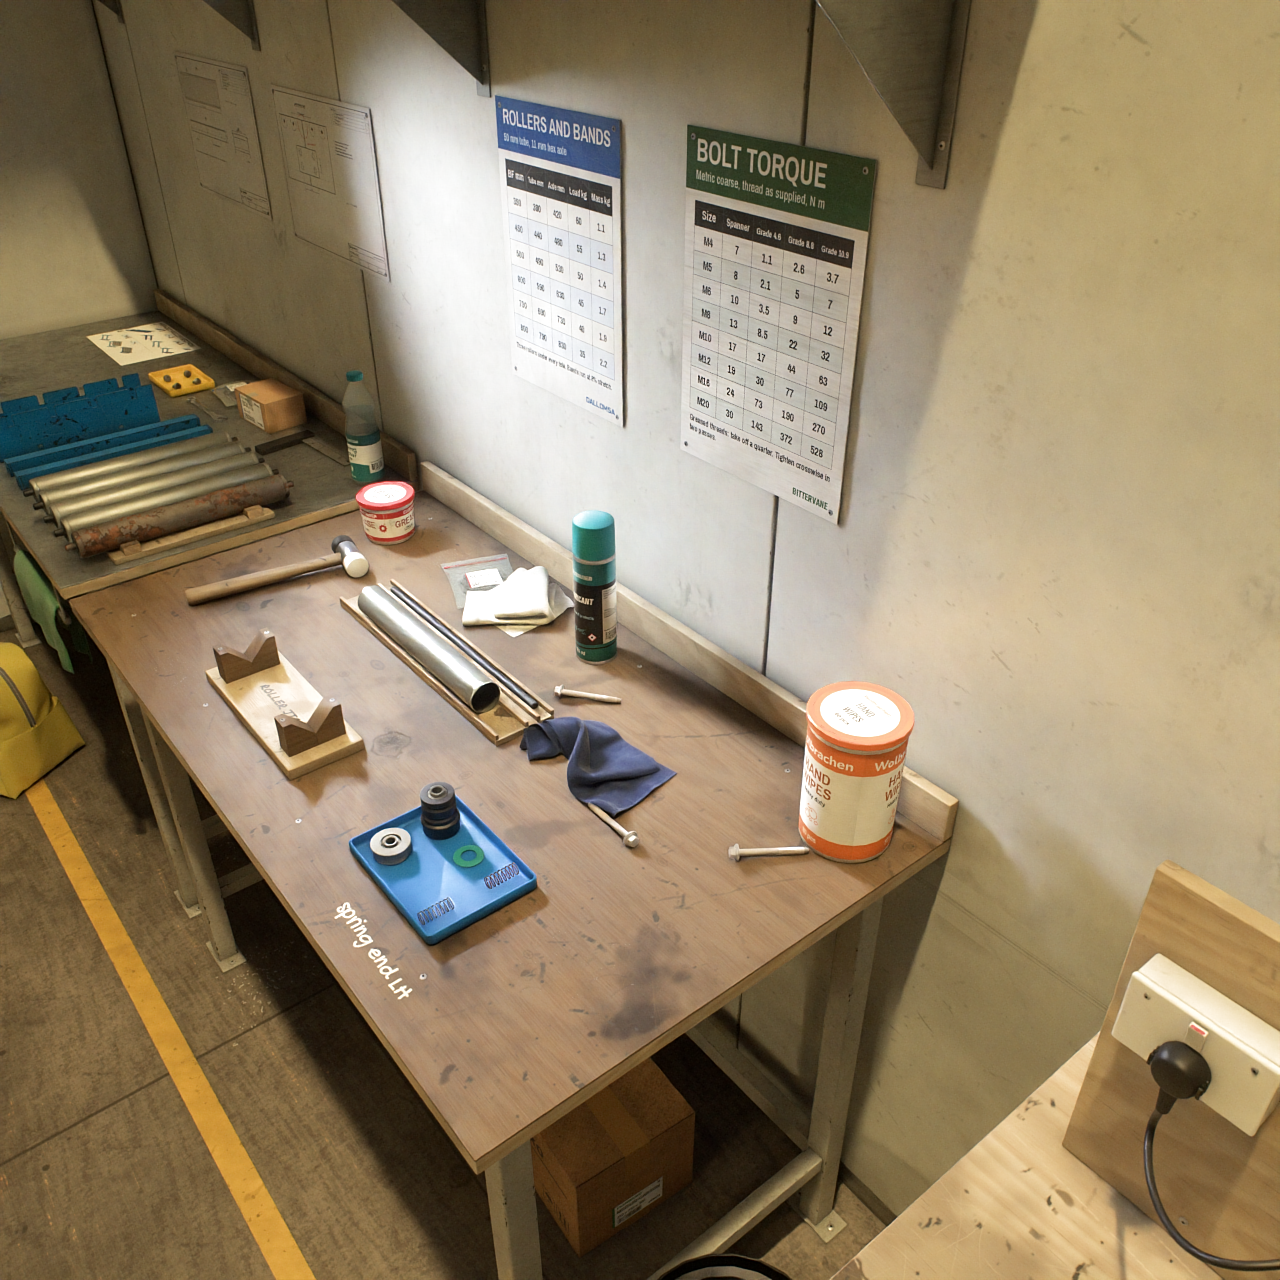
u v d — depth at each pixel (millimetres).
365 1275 1804
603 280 1591
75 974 2317
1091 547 1120
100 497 2105
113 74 2953
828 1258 1825
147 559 2022
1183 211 940
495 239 1781
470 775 1515
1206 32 881
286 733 1500
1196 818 1131
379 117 1937
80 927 2424
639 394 1621
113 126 3030
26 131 2911
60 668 3253
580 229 1593
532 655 1758
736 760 1540
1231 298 934
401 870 1362
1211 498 1006
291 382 2631
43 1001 2260
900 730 1288
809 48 1186
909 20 1008
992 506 1198
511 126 1638
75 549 2006
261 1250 1838
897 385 1243
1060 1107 1093
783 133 1248
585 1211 1767
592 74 1465
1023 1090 1480
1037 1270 962
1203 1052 841
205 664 1740
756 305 1368
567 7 1459
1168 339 987
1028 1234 989
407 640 1711
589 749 1526
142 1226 1872
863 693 1349
